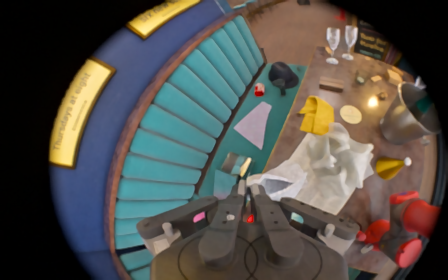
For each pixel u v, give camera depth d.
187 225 0.072
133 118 0.413
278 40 1.594
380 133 0.356
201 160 0.876
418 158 0.263
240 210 0.076
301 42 1.415
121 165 0.416
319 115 0.453
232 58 0.666
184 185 0.841
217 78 0.667
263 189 0.125
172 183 0.756
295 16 1.657
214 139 0.919
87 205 0.359
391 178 0.315
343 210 0.375
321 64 0.491
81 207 0.325
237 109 0.990
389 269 0.273
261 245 0.051
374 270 0.254
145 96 0.418
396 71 0.300
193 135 0.730
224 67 0.658
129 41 0.240
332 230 0.057
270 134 0.825
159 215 0.065
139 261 0.481
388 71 0.301
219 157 0.931
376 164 0.351
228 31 0.505
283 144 0.499
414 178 0.266
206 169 0.985
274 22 1.817
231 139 0.923
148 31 0.264
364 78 0.396
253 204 0.101
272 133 0.821
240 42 0.622
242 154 0.870
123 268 0.358
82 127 0.265
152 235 0.053
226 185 0.770
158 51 0.393
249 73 0.877
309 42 1.361
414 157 0.275
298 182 0.260
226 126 0.994
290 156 0.481
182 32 0.405
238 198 0.095
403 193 0.195
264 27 1.864
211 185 0.913
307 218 0.074
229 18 0.422
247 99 0.946
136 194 0.527
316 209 0.078
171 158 0.661
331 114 0.442
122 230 0.473
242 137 0.894
